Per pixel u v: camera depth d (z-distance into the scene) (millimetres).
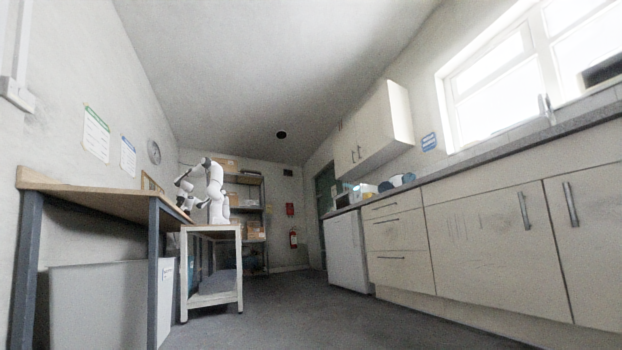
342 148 2011
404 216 1086
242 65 1633
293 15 1306
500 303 711
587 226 534
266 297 1595
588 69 786
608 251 506
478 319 817
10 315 591
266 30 1385
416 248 1022
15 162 617
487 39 1132
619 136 487
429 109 1390
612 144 496
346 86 1920
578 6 869
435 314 986
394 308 1133
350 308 1184
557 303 587
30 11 667
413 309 1096
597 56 829
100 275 717
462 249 821
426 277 975
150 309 739
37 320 673
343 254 1621
